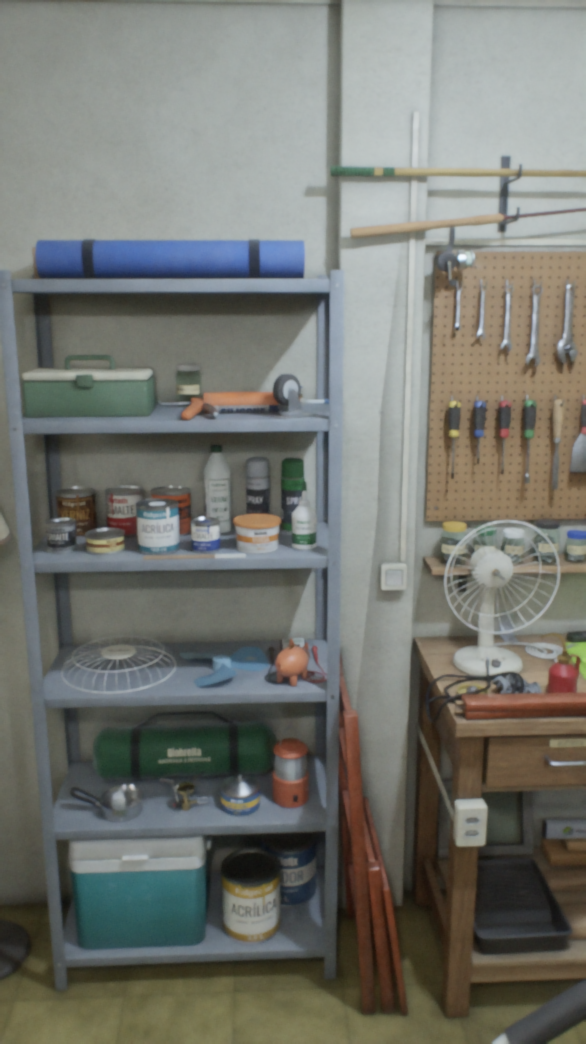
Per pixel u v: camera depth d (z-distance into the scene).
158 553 2.109
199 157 2.186
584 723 2.035
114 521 2.268
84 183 2.187
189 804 2.325
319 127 2.183
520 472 2.410
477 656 2.309
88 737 2.565
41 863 2.662
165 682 2.234
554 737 2.053
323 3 2.106
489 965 2.228
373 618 2.439
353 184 2.150
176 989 2.357
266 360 2.320
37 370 2.102
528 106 2.197
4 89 2.125
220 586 2.470
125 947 2.370
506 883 2.462
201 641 2.509
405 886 2.750
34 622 2.091
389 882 2.656
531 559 2.446
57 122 2.149
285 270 1.927
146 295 2.263
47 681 2.241
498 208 2.254
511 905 2.390
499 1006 2.298
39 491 2.376
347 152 2.131
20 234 2.210
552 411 2.372
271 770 2.524
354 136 2.123
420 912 2.653
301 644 2.401
